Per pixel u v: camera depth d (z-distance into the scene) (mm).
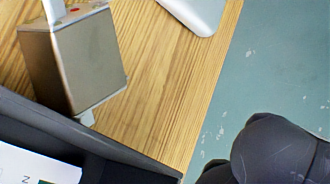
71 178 310
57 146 303
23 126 283
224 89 738
